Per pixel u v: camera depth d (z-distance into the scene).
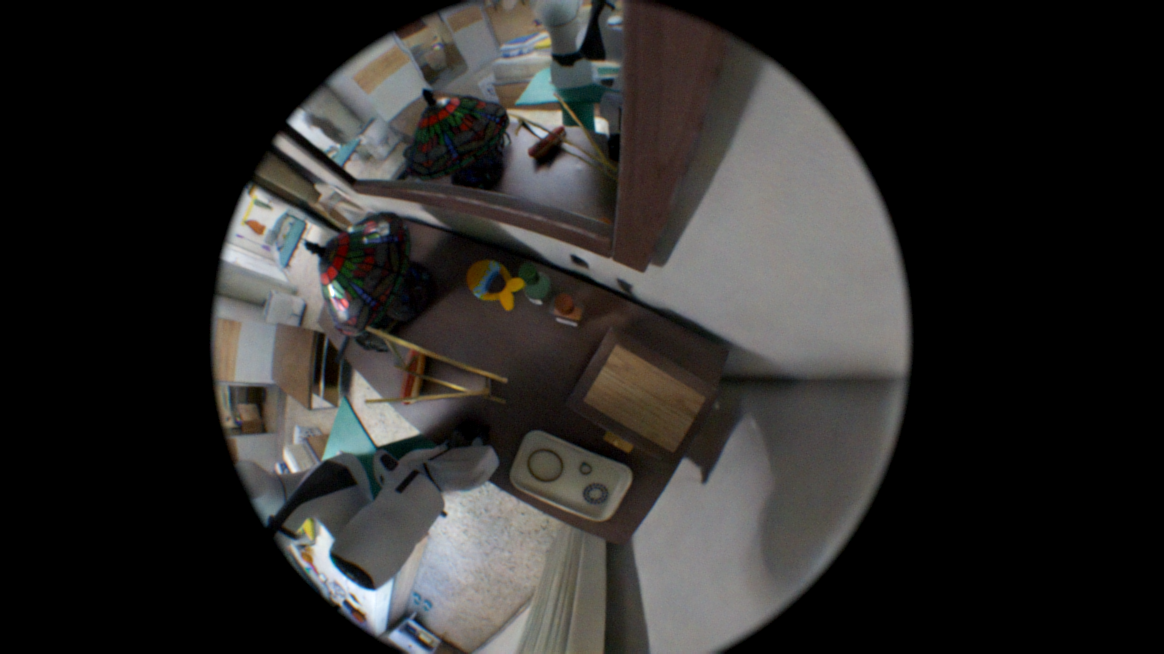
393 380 0.490
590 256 0.363
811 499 0.179
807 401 0.288
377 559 0.138
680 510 0.518
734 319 0.301
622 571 0.548
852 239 0.076
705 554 0.319
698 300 0.315
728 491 0.389
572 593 0.472
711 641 0.129
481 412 0.446
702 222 0.174
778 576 0.140
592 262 0.382
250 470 0.144
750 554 0.221
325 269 0.256
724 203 0.139
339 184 0.447
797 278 0.151
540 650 0.297
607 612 0.423
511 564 1.166
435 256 0.515
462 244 0.506
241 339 1.045
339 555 0.114
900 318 0.069
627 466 0.393
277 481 0.205
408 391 0.434
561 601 0.473
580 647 0.242
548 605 0.518
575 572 0.572
